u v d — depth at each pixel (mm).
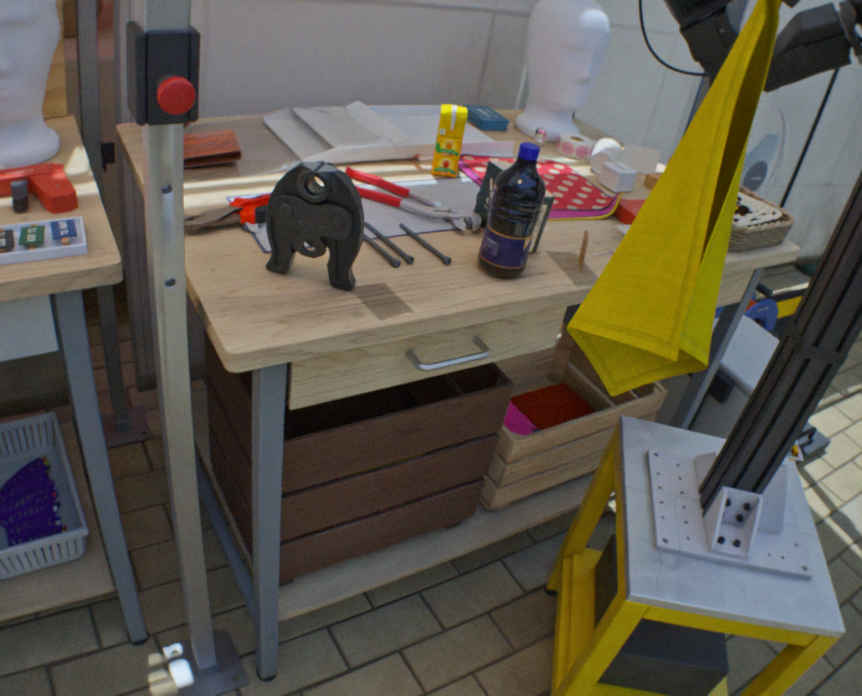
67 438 1263
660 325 430
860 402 2164
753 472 881
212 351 1061
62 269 665
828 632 818
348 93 1358
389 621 1267
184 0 508
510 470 1225
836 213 2685
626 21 1607
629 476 1008
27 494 1127
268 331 688
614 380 580
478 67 1479
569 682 982
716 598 839
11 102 782
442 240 913
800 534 941
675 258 420
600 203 1108
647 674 1024
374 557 1175
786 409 818
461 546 1225
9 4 711
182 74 537
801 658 857
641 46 1680
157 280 648
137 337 1432
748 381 1382
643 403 1345
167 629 1171
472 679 1191
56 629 1113
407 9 1310
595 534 1528
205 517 1391
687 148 414
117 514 929
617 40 1629
